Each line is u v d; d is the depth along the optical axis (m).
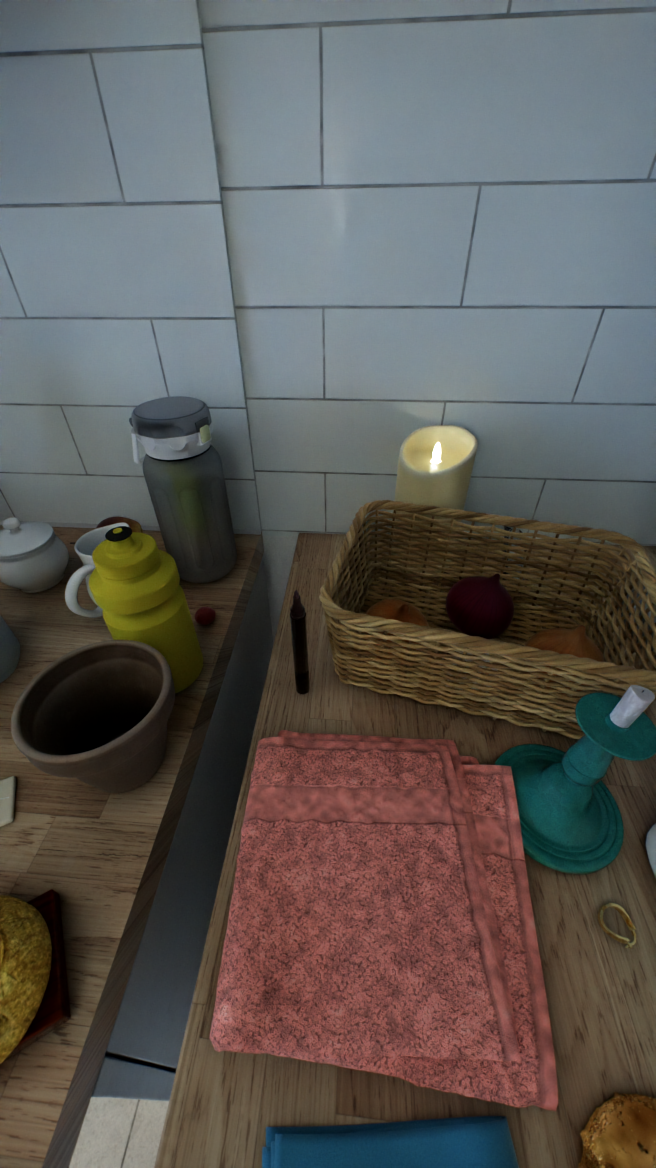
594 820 0.344
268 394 0.560
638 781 0.384
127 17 0.366
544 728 0.409
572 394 0.529
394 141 0.405
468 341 0.503
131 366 0.544
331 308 0.494
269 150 0.416
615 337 0.488
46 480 0.660
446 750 0.394
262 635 0.735
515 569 0.520
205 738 0.467
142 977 0.342
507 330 0.493
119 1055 0.324
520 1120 0.242
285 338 0.517
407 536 0.535
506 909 0.306
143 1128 0.816
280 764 0.378
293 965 0.279
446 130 0.398
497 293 0.472
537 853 0.332
